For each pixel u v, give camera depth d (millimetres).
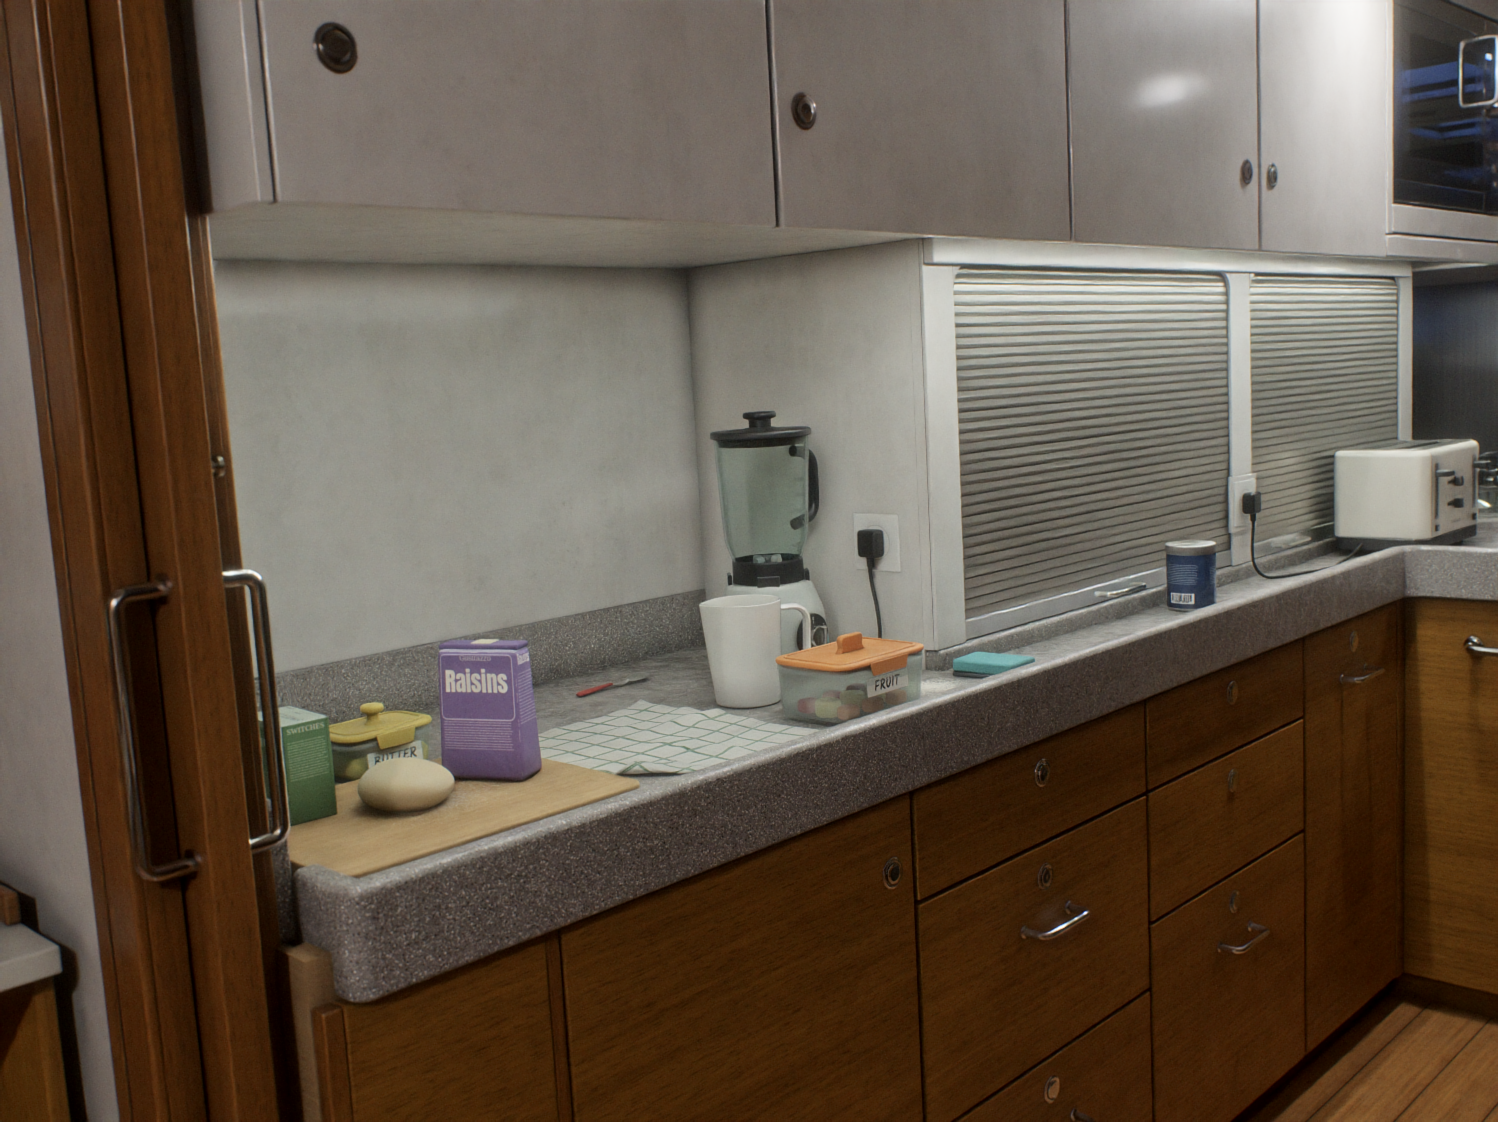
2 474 1247
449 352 1995
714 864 1492
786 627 2024
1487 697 2790
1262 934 2394
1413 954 2954
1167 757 2206
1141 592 2466
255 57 1085
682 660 2244
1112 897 2108
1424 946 2937
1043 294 2220
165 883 1160
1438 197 2835
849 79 1567
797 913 1612
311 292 1842
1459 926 2883
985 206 1757
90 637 1134
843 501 2140
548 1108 1370
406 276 1940
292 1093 1249
